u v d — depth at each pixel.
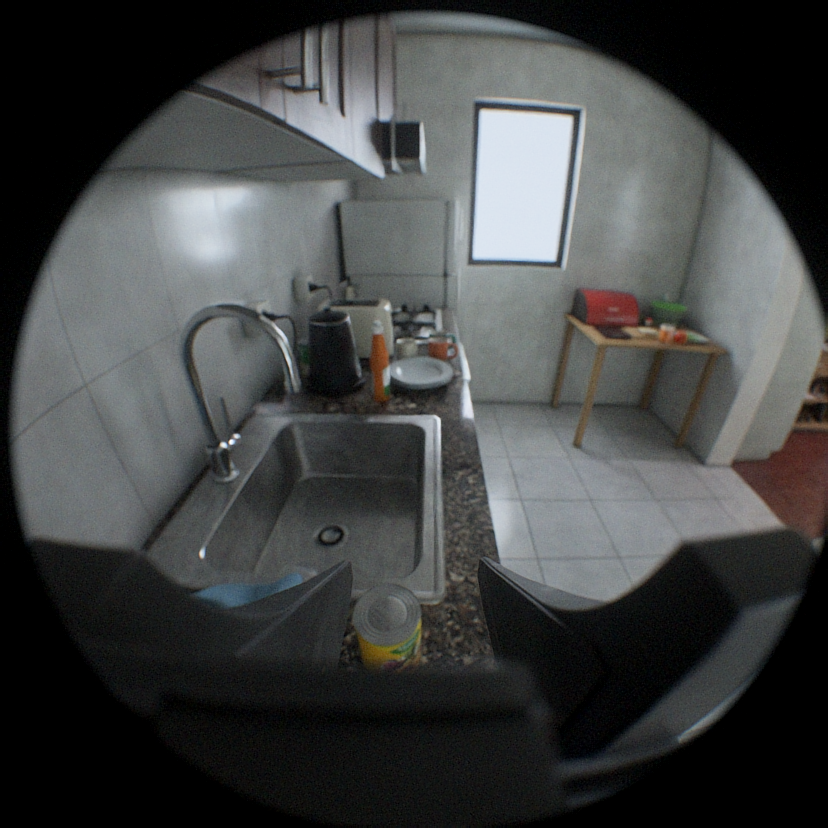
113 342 0.516
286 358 0.592
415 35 1.712
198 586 0.517
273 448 0.869
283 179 1.034
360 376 1.119
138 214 0.536
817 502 1.878
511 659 0.099
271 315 0.955
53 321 0.399
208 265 0.762
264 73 0.301
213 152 0.500
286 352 0.588
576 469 2.227
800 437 2.535
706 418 2.235
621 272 2.408
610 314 2.285
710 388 2.196
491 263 2.469
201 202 0.711
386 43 1.115
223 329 0.842
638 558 1.640
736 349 1.959
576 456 2.344
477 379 2.871
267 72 0.307
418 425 0.927
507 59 1.774
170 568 0.542
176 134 0.347
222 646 0.051
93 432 0.483
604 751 0.052
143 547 0.577
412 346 1.230
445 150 2.064
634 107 1.859
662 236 2.265
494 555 0.583
